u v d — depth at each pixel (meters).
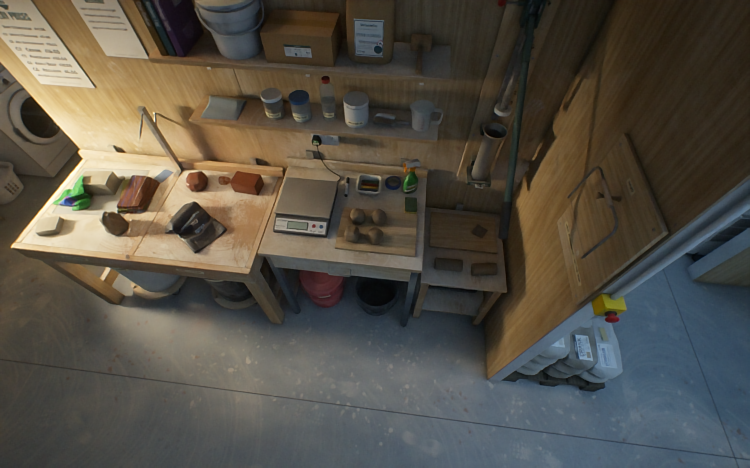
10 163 2.986
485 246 2.069
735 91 0.723
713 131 0.766
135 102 1.847
